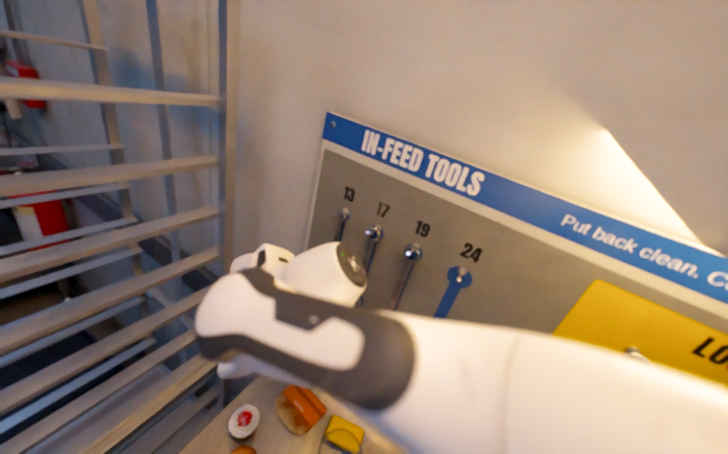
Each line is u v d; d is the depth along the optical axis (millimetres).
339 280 354
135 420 688
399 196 519
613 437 127
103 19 814
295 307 233
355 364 182
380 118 508
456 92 437
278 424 708
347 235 605
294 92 579
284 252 493
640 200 372
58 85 367
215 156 610
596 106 365
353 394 174
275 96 605
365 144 520
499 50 395
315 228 643
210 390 969
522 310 474
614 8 333
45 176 397
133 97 425
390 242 558
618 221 377
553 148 399
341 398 180
